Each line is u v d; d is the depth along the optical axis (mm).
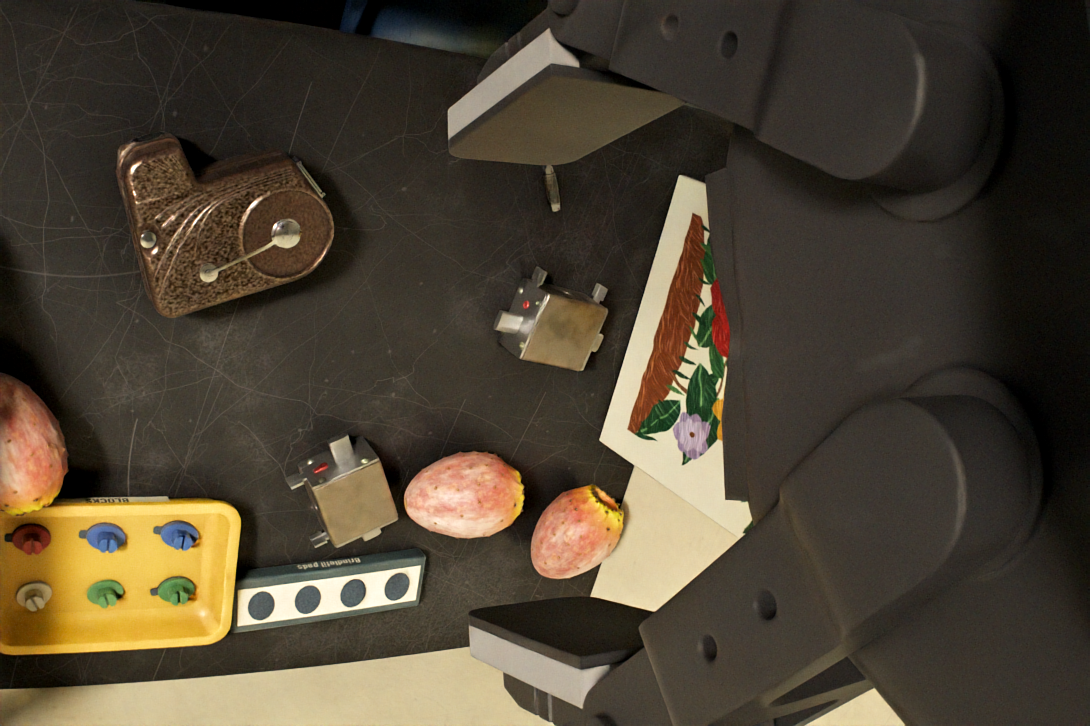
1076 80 51
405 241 535
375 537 614
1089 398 52
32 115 395
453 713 628
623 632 121
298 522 577
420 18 1044
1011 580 57
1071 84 52
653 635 84
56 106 400
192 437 515
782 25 67
